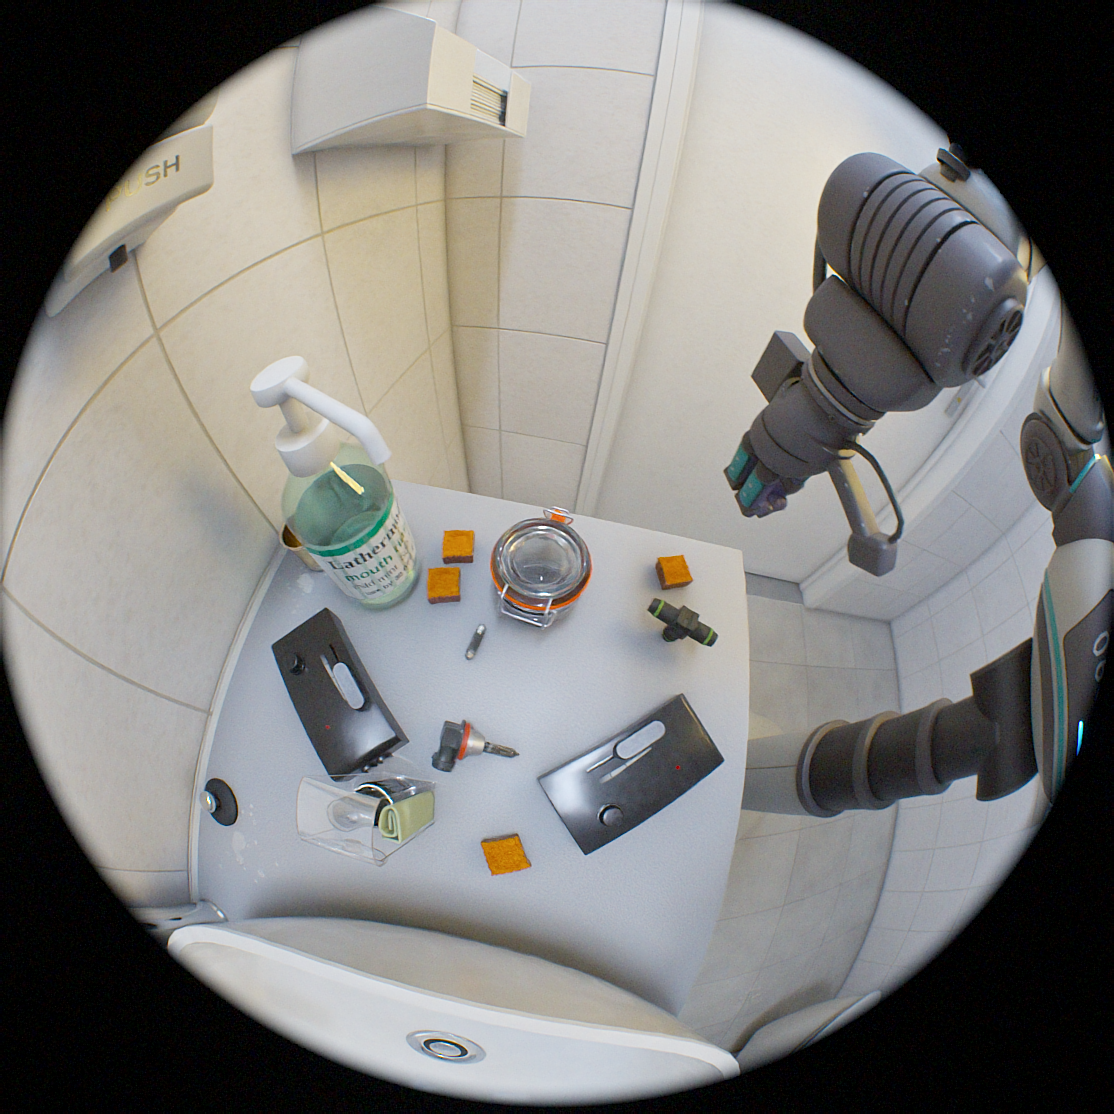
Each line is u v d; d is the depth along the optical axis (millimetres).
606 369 602
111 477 92
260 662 241
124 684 99
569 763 213
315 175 146
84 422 56
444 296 507
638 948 139
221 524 214
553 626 295
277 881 129
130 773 75
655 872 183
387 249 312
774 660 1032
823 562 1065
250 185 93
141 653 123
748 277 460
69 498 54
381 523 217
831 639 1081
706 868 182
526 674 270
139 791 76
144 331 82
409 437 551
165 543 152
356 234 249
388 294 359
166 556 154
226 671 223
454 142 251
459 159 303
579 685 269
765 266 429
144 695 118
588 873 183
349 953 60
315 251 210
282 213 145
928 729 177
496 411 734
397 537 243
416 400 539
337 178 172
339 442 186
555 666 276
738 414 714
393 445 505
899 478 680
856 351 72
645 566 334
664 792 202
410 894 158
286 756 202
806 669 1014
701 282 498
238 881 111
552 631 292
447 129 172
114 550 101
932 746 164
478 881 173
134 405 98
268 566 285
